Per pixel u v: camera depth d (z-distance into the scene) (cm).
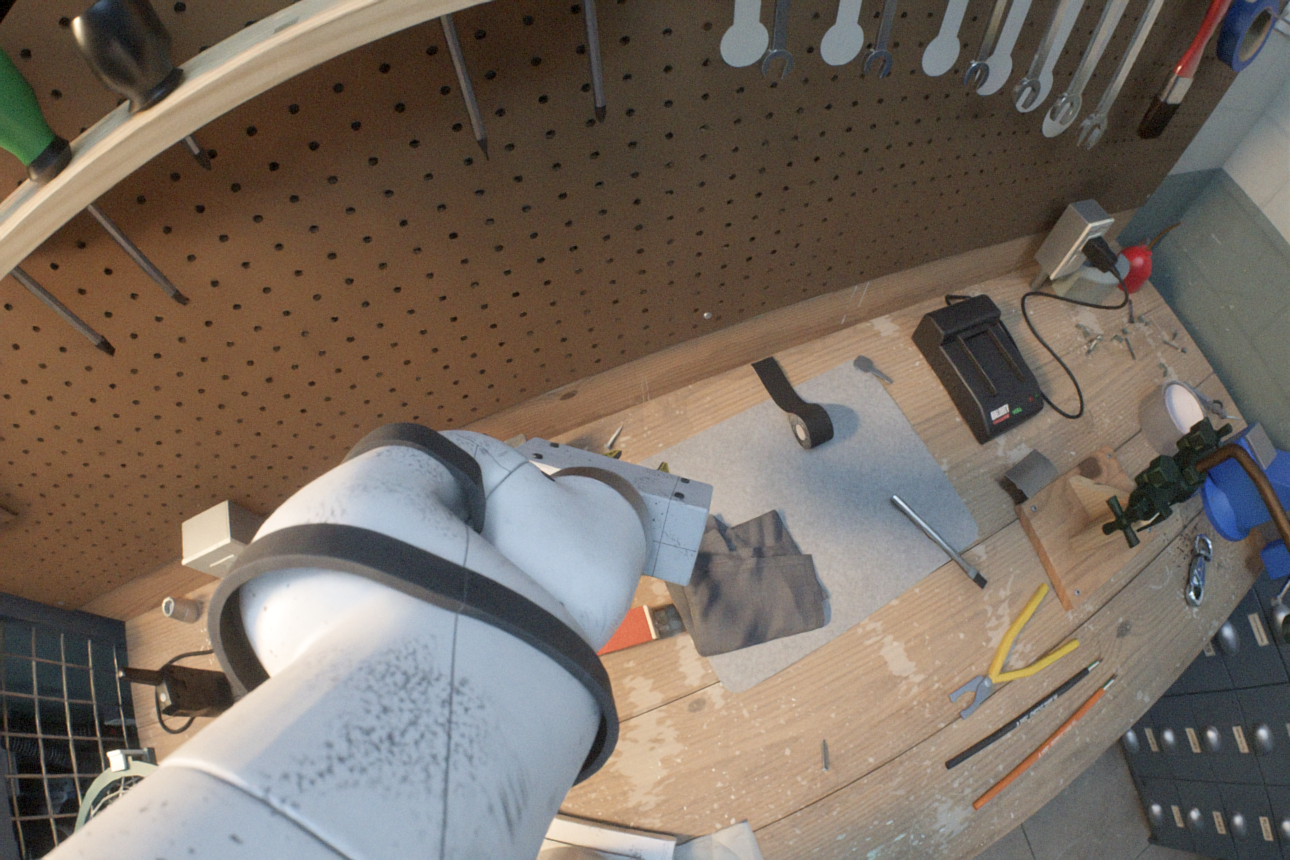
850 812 45.2
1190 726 86.4
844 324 66.2
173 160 18.0
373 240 29.4
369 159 26.6
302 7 14.8
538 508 22.6
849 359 65.4
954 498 57.5
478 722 10.2
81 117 13.0
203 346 28.5
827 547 55.9
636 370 56.9
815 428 56.9
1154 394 58.8
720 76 28.8
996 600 53.0
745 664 51.4
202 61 14.0
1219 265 80.4
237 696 49.6
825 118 34.6
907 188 45.2
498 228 33.3
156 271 19.4
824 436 57.5
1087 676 48.6
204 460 37.2
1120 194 60.6
